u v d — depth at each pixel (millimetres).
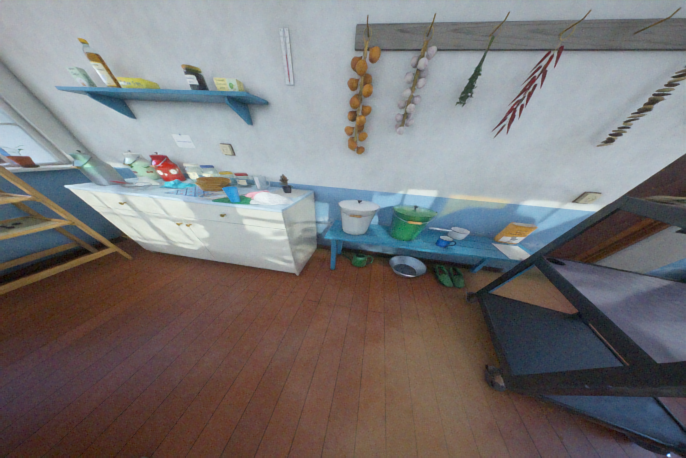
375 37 701
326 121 960
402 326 1050
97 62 856
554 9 597
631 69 660
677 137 772
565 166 923
